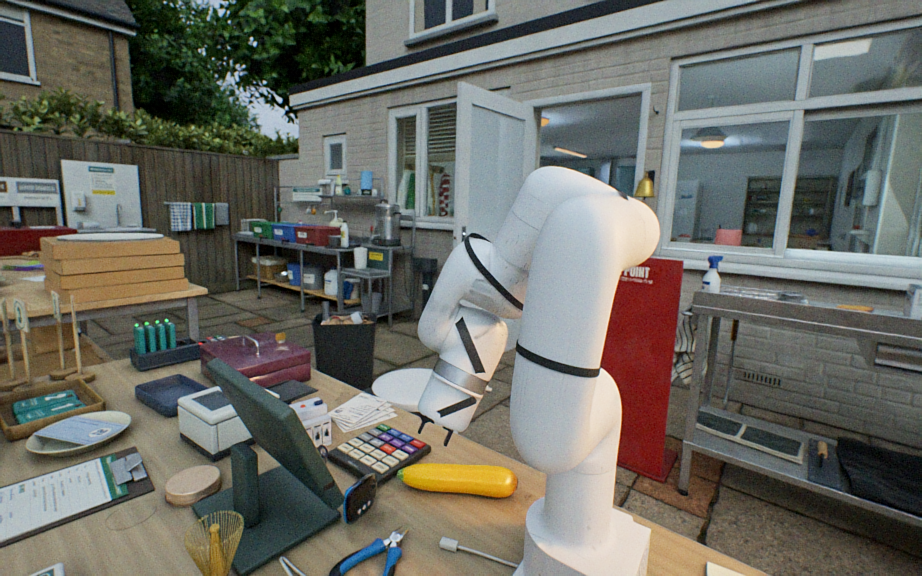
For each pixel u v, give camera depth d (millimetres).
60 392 971
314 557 564
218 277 5553
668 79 2874
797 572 1469
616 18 2966
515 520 642
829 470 1623
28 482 687
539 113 3724
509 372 3180
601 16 3026
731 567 568
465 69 3828
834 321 1464
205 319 4338
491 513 655
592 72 3175
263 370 1025
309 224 5178
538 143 3770
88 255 1352
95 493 666
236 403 648
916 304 1493
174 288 1548
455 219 2977
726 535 1629
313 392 945
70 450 750
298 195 5550
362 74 4642
